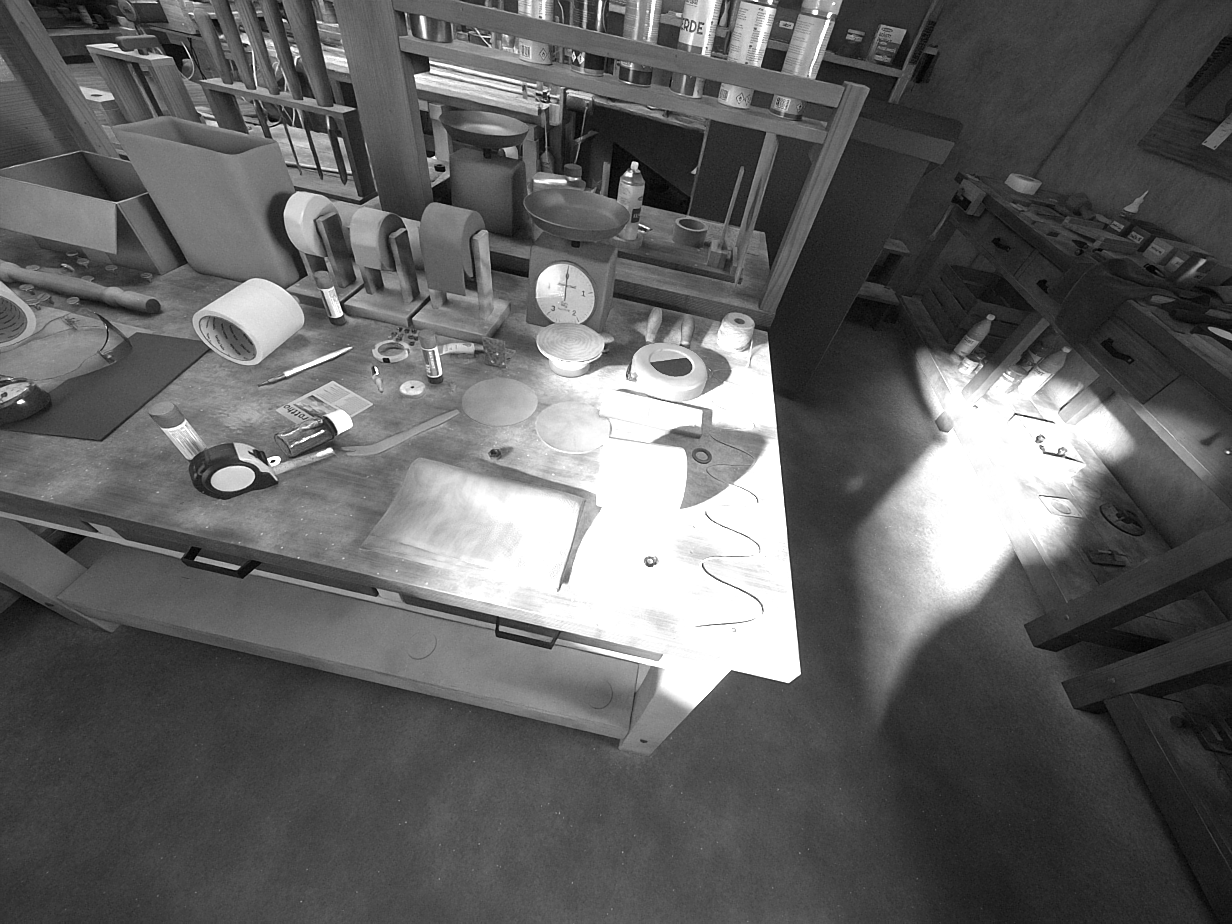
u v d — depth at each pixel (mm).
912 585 1632
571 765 1113
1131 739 1247
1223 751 1165
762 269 1253
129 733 1030
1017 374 2190
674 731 1198
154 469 586
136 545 709
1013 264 2019
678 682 732
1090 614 1380
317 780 1023
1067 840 1163
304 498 590
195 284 868
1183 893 1124
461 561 557
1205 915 1100
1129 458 1903
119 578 1065
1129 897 1102
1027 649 1524
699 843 1048
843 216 1703
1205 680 1166
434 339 723
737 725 1230
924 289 3401
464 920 911
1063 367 2302
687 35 789
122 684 1090
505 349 871
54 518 680
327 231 817
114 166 904
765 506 700
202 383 699
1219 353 1206
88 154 896
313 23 939
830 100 793
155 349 728
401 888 928
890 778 1199
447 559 556
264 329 712
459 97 2383
